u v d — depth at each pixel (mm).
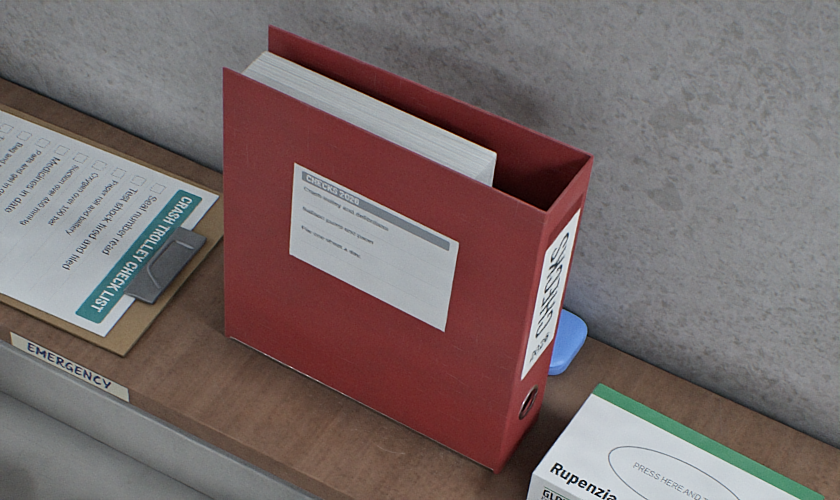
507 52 1418
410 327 1413
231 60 1589
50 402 2159
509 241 1280
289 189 1374
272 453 1486
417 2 1428
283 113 1316
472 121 1318
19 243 1613
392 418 1514
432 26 1438
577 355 1582
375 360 1469
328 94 1323
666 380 1571
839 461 1526
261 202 1404
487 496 1474
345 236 1377
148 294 1579
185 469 2107
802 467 1519
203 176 1694
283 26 1525
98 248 1616
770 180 1374
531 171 1324
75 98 1743
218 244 1637
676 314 1533
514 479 1488
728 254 1452
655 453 1433
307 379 1541
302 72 1337
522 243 1274
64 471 2135
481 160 1289
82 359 1537
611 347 1591
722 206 1418
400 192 1307
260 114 1330
